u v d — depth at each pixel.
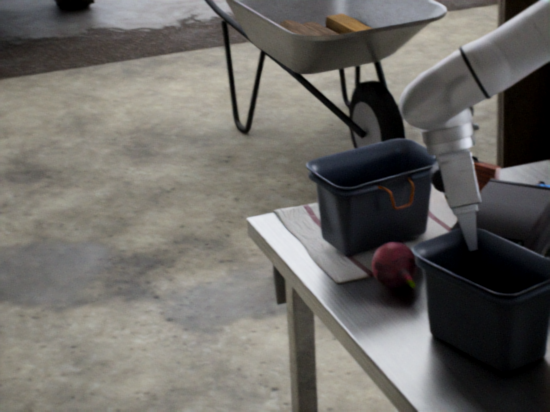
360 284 2.312
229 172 5.046
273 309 4.077
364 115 4.871
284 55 4.940
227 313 4.066
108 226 4.659
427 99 2.057
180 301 4.147
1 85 6.050
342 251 2.399
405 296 2.267
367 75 5.974
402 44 4.955
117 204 4.823
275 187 4.903
